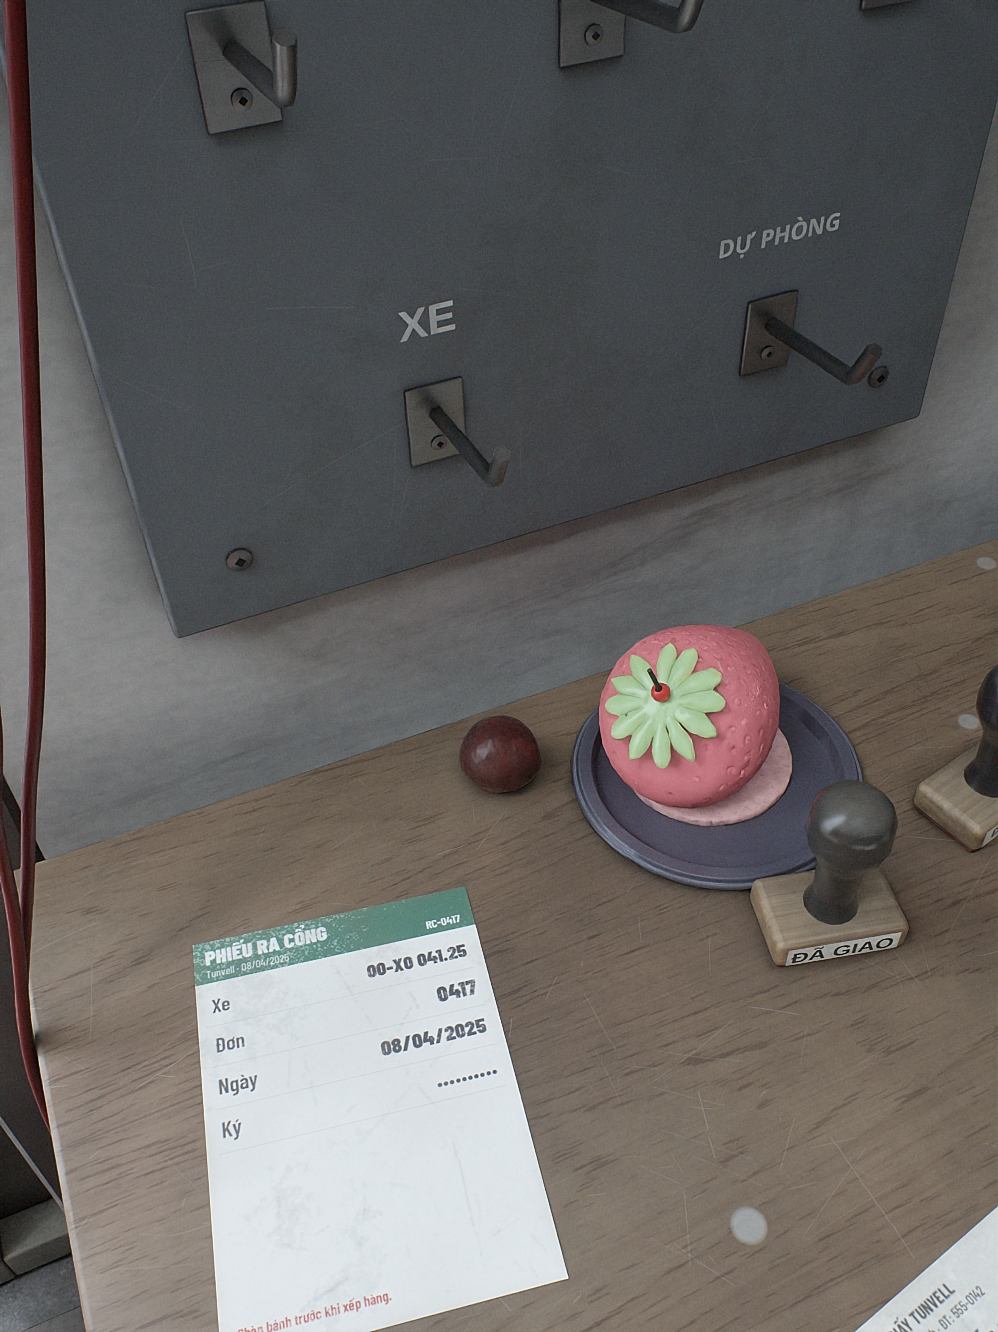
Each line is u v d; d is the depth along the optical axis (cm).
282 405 41.4
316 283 39.0
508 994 44.2
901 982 44.0
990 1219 38.1
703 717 44.9
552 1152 40.0
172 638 48.7
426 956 45.3
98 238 35.4
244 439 41.7
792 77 41.2
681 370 47.5
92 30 31.9
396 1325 36.5
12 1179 105.7
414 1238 38.2
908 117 44.1
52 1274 110.4
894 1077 41.5
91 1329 36.7
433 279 40.6
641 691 46.2
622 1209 38.7
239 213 36.6
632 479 50.3
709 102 40.5
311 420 42.2
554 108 38.4
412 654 54.8
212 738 53.1
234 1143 40.5
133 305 37.1
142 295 37.0
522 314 42.9
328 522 45.4
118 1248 38.3
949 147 45.8
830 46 41.0
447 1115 41.0
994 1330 35.9
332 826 49.8
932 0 41.4
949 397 58.2
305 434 42.5
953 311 54.5
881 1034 42.6
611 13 37.0
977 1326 36.0
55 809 52.1
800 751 51.8
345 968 45.1
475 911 46.7
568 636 58.2
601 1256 37.7
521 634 56.8
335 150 36.5
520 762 48.9
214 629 49.2
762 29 39.6
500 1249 37.9
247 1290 37.3
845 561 63.2
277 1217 38.8
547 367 44.9
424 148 37.6
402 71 35.8
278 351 40.0
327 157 36.5
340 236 38.3
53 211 34.4
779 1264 37.4
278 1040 43.1
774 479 56.9
